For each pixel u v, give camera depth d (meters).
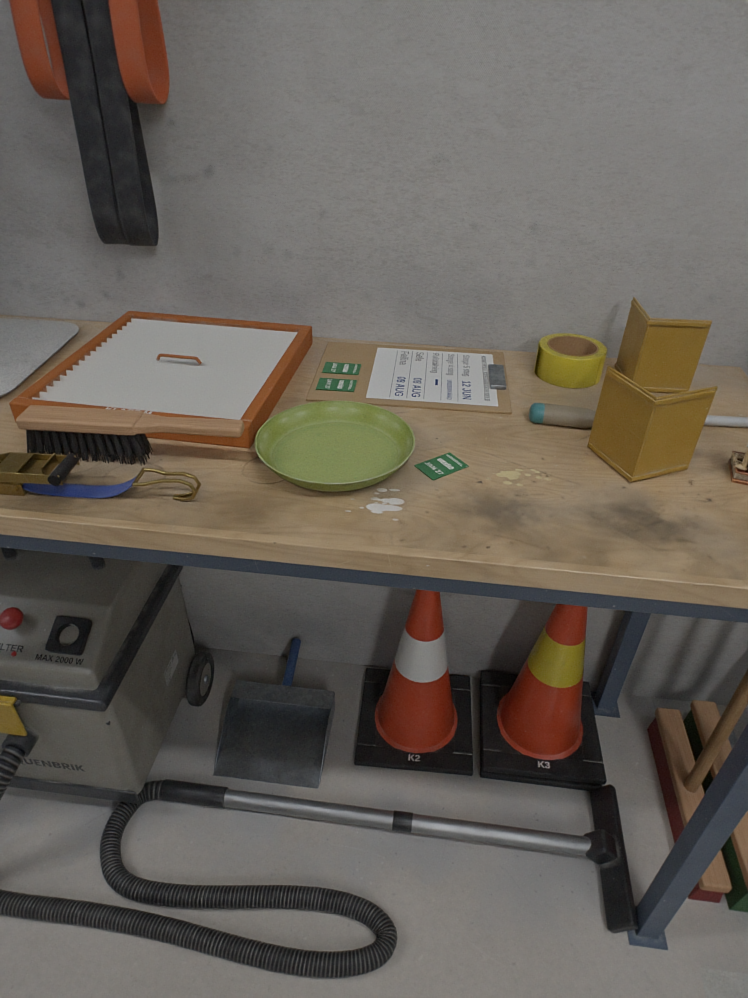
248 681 1.585
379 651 1.682
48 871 1.292
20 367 1.021
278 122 0.993
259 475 0.827
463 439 0.910
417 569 0.722
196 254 1.128
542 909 1.258
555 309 1.110
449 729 1.532
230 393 0.944
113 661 1.211
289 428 0.903
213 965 1.171
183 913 1.238
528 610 1.534
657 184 0.982
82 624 1.158
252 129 1.003
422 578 0.756
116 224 1.015
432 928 1.228
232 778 1.458
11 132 1.046
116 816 1.344
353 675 1.694
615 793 1.403
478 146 0.980
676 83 0.906
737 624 1.482
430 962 1.183
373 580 0.767
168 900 1.226
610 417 0.845
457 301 1.122
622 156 0.965
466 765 1.478
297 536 0.732
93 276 1.174
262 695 1.554
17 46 0.974
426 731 1.481
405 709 1.458
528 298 1.105
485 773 1.464
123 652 1.228
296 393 1.008
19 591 1.210
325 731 1.557
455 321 1.143
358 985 1.152
